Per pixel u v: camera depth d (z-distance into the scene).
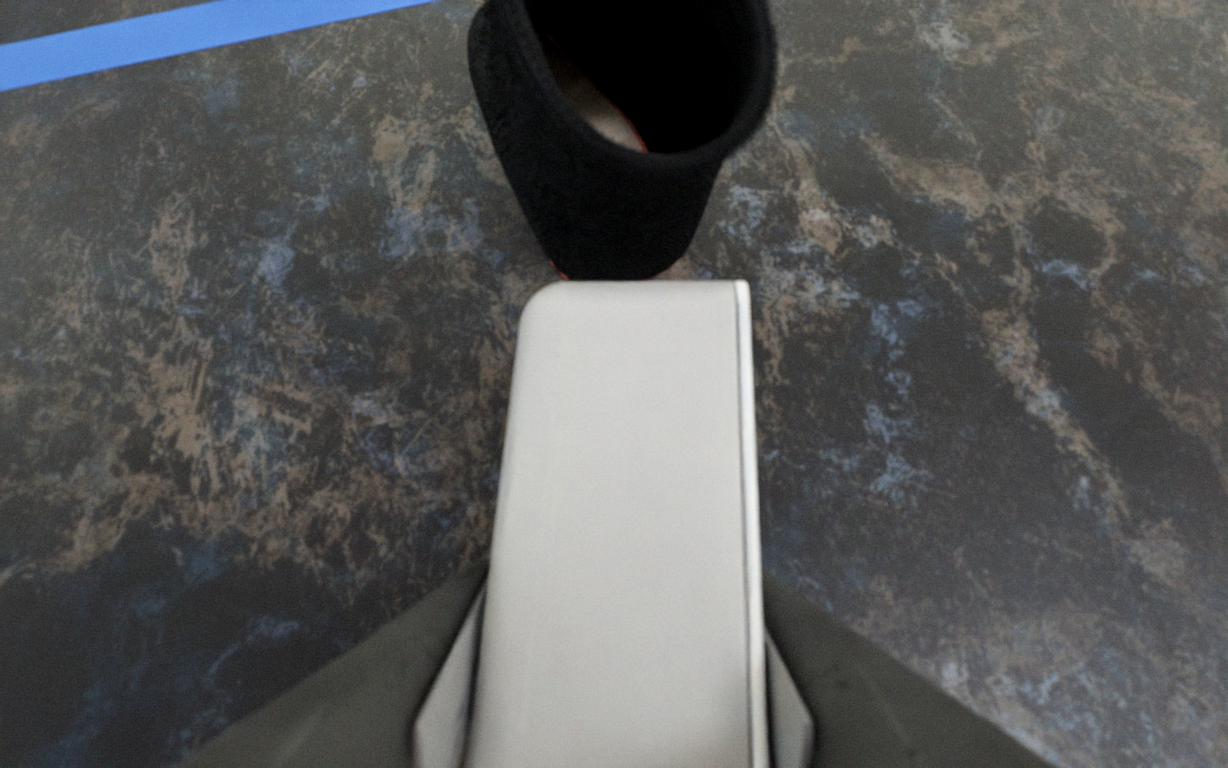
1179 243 0.198
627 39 0.191
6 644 0.173
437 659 0.096
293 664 0.166
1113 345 0.186
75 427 0.198
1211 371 0.181
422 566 0.174
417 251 0.216
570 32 0.235
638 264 0.183
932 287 0.198
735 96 0.138
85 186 0.238
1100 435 0.176
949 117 0.225
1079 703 0.151
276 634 0.169
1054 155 0.215
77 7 0.282
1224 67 0.225
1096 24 0.238
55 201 0.236
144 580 0.177
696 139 0.182
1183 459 0.172
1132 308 0.191
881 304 0.197
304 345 0.204
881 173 0.217
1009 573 0.163
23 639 0.173
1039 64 0.232
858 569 0.166
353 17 0.267
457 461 0.185
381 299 0.210
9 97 0.261
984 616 0.160
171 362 0.205
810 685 0.088
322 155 0.237
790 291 0.201
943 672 0.155
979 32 0.240
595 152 0.111
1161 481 0.170
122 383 0.203
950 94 0.229
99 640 0.172
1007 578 0.163
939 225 0.207
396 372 0.198
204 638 0.170
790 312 0.198
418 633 0.100
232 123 0.247
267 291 0.214
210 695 0.164
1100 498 0.169
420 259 0.215
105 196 0.236
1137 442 0.175
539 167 0.134
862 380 0.187
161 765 0.158
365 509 0.181
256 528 0.181
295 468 0.188
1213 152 0.211
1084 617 0.158
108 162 0.243
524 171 0.144
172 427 0.196
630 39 0.189
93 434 0.197
